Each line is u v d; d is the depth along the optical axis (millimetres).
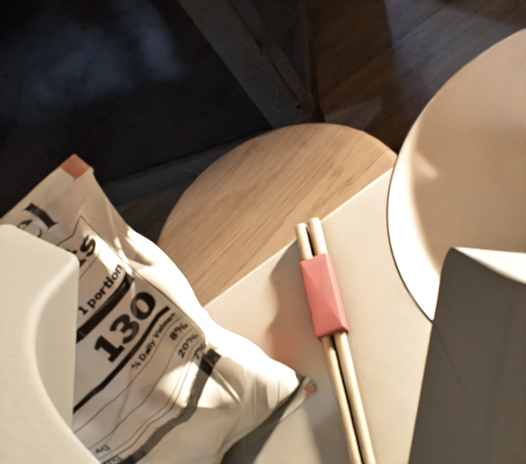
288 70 1292
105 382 406
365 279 524
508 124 464
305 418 498
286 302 539
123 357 407
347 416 482
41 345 55
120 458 432
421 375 481
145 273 398
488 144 464
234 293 558
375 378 492
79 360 398
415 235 434
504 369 79
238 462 502
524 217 468
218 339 449
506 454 79
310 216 939
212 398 452
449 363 96
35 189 341
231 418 470
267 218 961
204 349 442
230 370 458
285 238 939
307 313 529
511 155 467
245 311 548
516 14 1532
